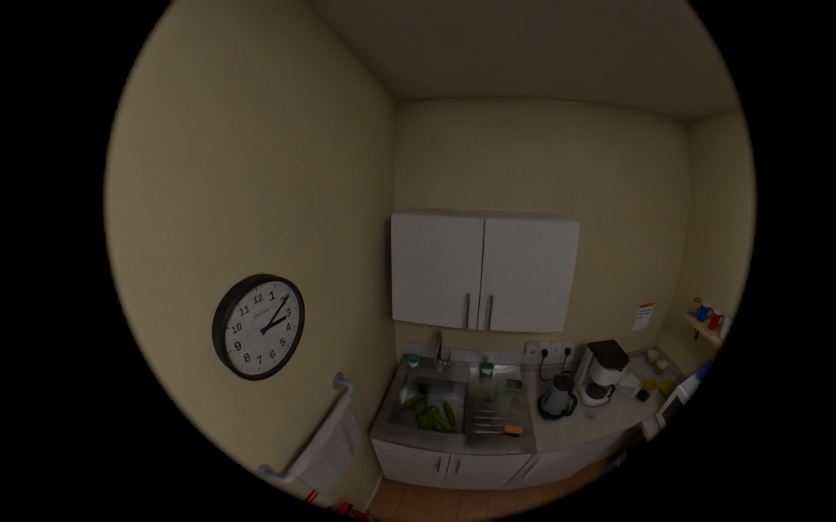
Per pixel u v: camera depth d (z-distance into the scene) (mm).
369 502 455
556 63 674
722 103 373
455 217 832
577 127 977
